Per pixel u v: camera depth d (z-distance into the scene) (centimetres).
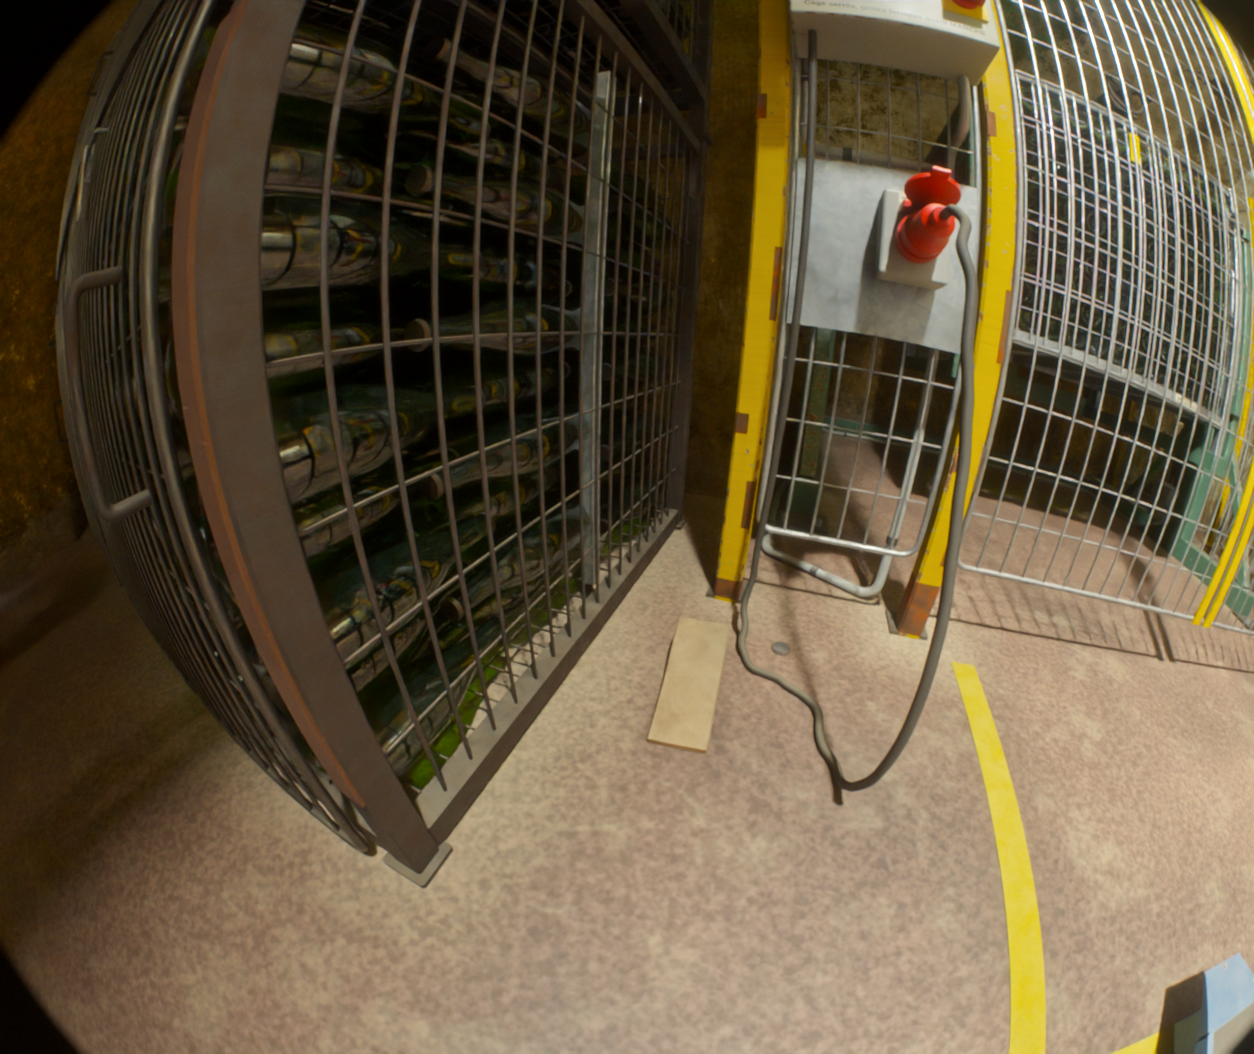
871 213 52.7
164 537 21.8
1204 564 102.0
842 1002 25.7
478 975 27.5
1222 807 26.6
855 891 36.7
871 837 42.7
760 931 33.7
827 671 69.9
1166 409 102.4
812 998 26.6
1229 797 27.1
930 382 61.5
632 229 58.4
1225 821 24.0
